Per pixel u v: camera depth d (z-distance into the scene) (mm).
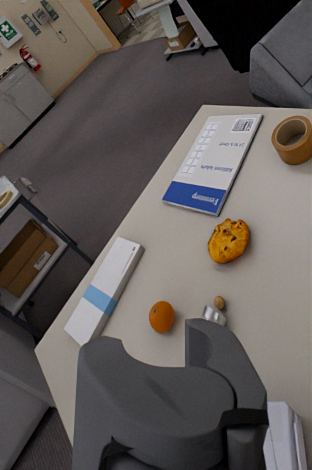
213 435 124
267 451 403
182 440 121
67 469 1305
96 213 2517
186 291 684
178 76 3515
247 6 1494
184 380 152
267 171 792
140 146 2881
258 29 1574
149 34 5543
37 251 1842
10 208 1727
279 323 540
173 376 155
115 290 771
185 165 980
